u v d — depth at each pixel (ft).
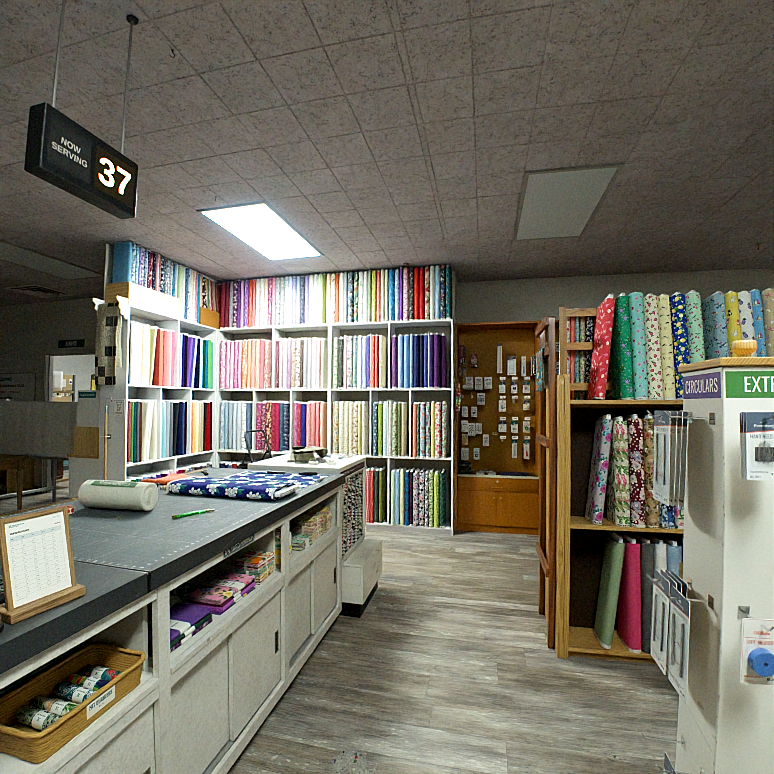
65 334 19.802
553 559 7.583
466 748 5.262
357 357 15.397
